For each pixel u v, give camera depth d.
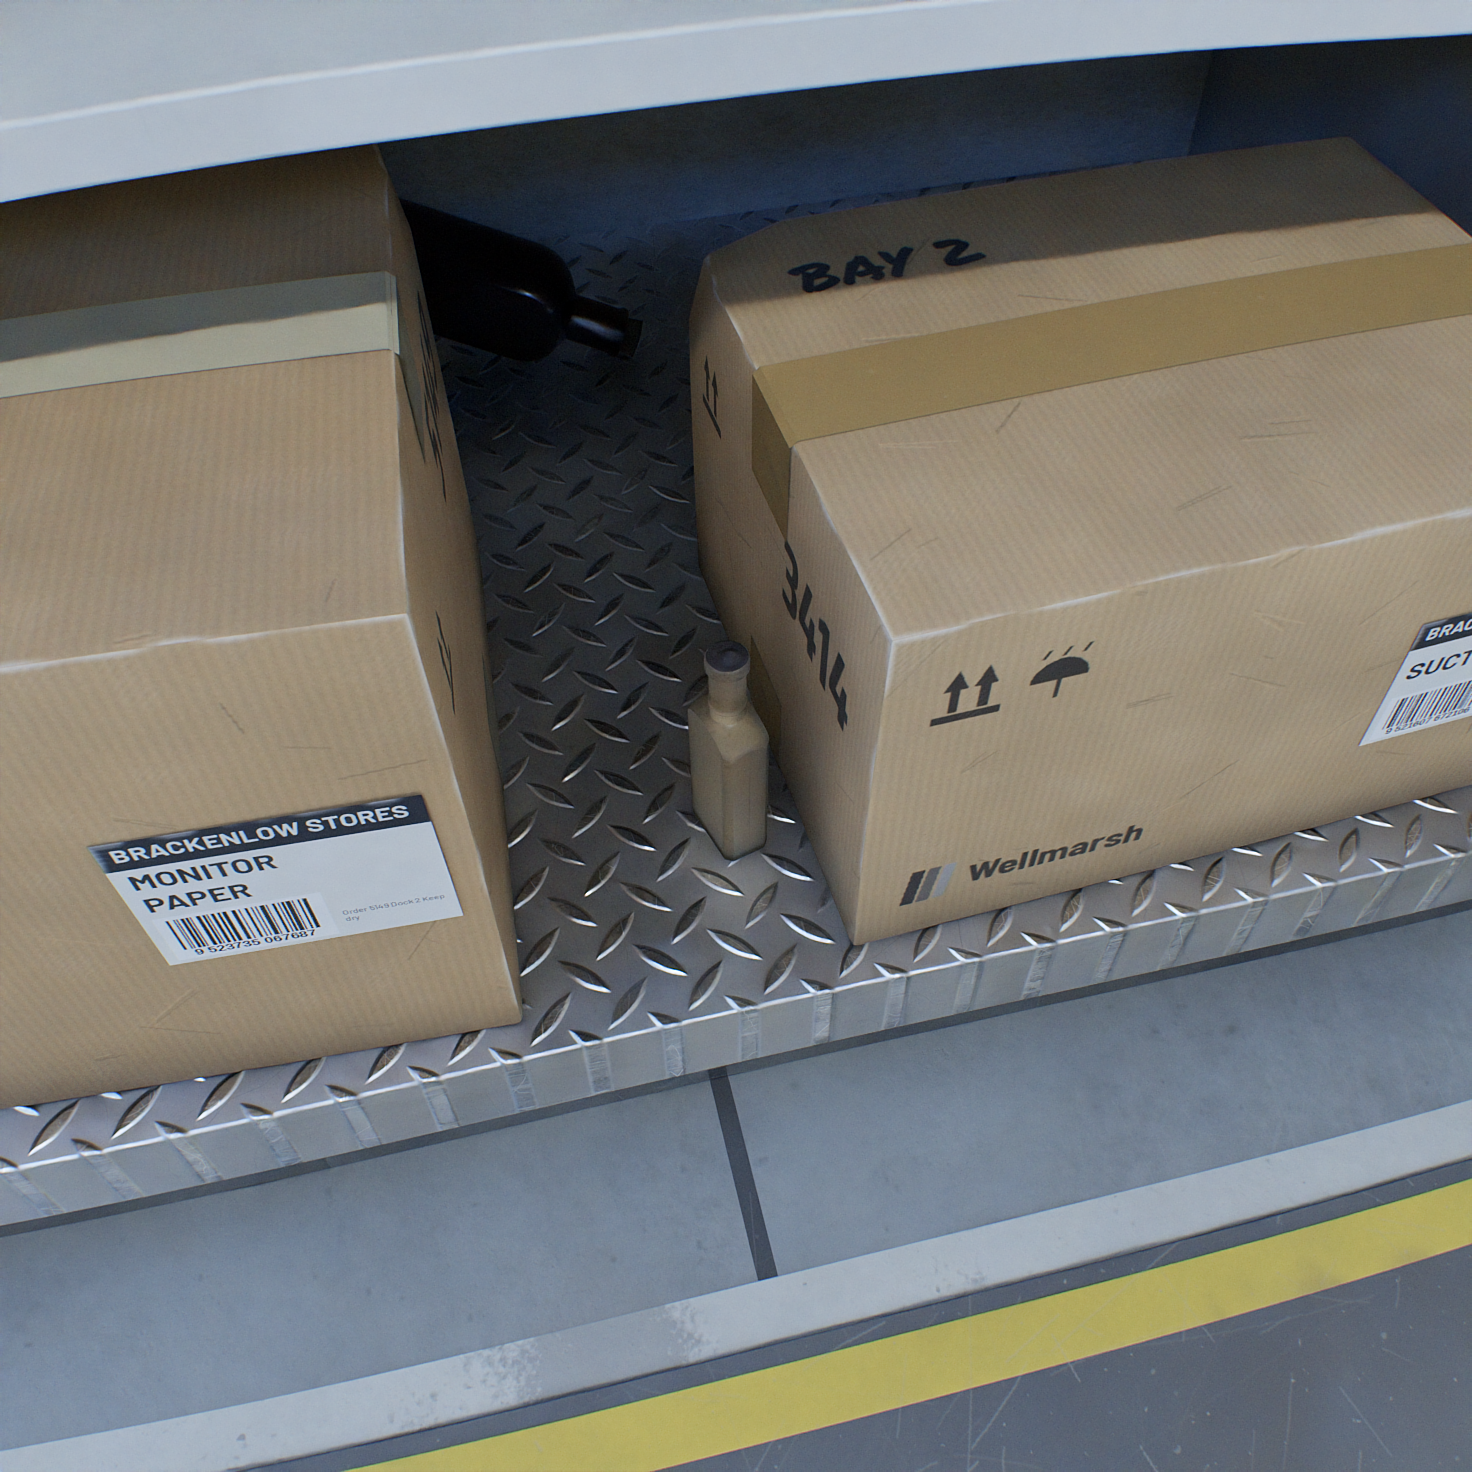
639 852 0.619
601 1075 0.583
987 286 0.555
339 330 0.453
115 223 0.502
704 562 0.716
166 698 0.379
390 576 0.380
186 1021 0.513
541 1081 0.574
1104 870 0.595
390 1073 0.552
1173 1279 0.637
